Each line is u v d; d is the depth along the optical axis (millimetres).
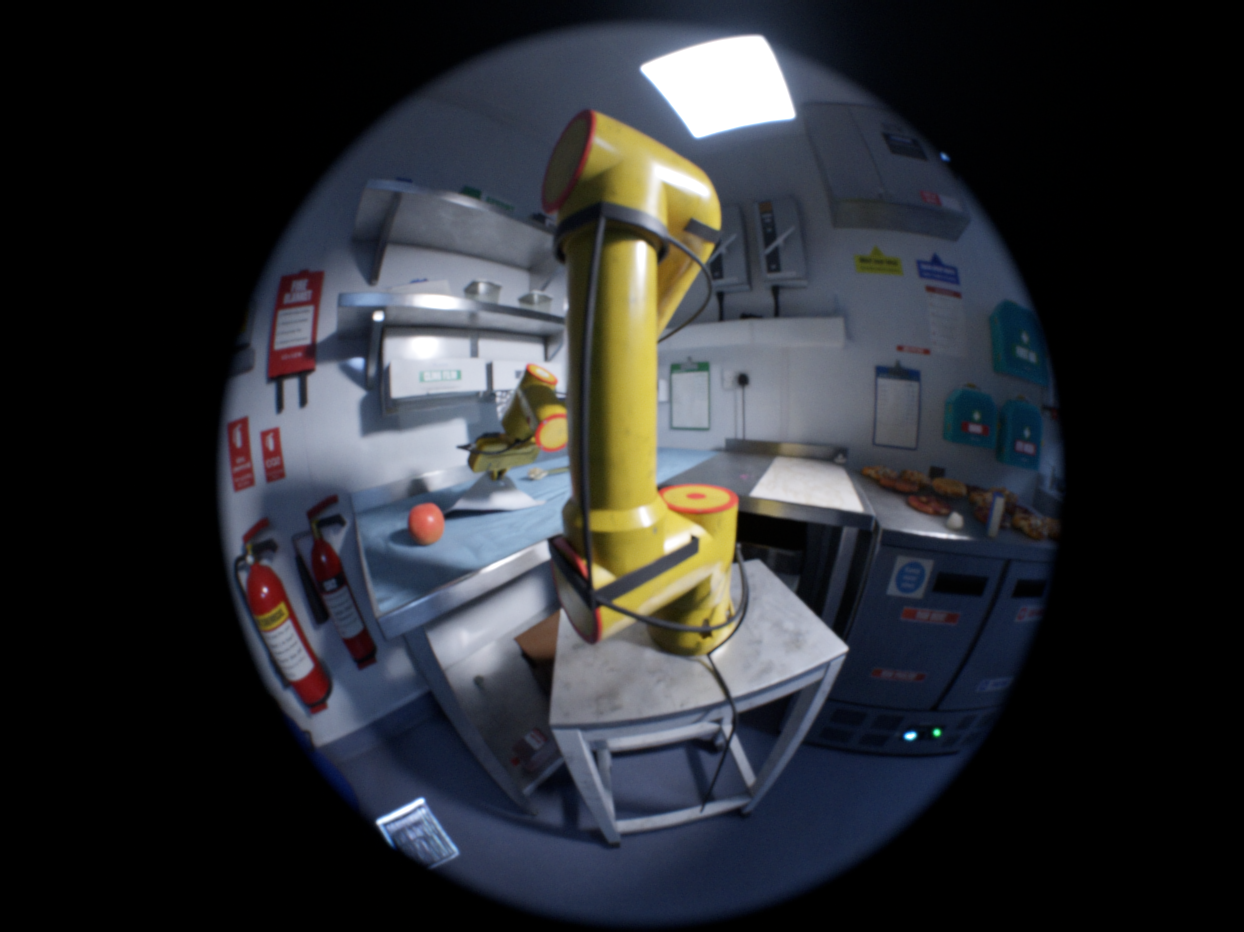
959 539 395
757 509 695
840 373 1048
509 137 759
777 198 967
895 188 495
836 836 316
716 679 328
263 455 335
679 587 315
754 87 523
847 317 968
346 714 476
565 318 240
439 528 482
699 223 254
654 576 280
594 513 258
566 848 420
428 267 720
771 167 916
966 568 388
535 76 458
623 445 246
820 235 921
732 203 1096
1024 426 444
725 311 1282
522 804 479
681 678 336
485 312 708
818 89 393
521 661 1002
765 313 1177
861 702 580
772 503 670
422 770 541
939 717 396
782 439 1262
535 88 533
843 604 766
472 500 594
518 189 917
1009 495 471
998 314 462
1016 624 247
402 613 294
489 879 231
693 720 301
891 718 518
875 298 867
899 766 441
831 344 993
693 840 455
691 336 1313
